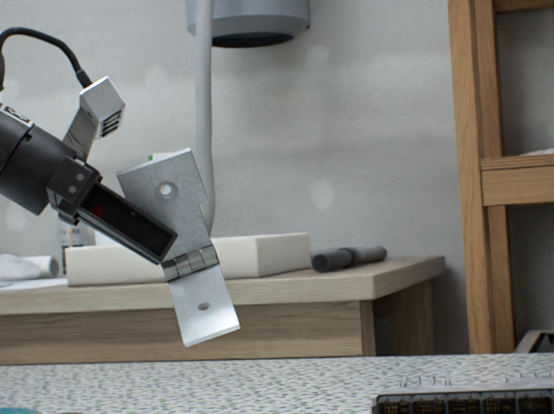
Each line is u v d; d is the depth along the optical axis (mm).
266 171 2532
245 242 1813
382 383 1356
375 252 2166
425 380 1359
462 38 1879
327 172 2489
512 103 2366
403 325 2307
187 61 2589
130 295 1804
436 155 2415
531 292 2355
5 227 2736
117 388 1460
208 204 2153
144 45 2622
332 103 2485
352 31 2470
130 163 2634
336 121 2482
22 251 2722
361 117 2465
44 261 2416
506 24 2369
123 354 1835
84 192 758
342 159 2478
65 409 1305
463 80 1879
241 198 2550
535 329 2353
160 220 800
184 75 2592
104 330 1846
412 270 2009
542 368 1400
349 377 1428
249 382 1439
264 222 2534
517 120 2362
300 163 2508
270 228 2530
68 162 728
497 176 1867
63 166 727
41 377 1633
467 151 1878
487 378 1343
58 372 1683
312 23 2498
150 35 2617
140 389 1437
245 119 2547
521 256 2361
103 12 2654
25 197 777
